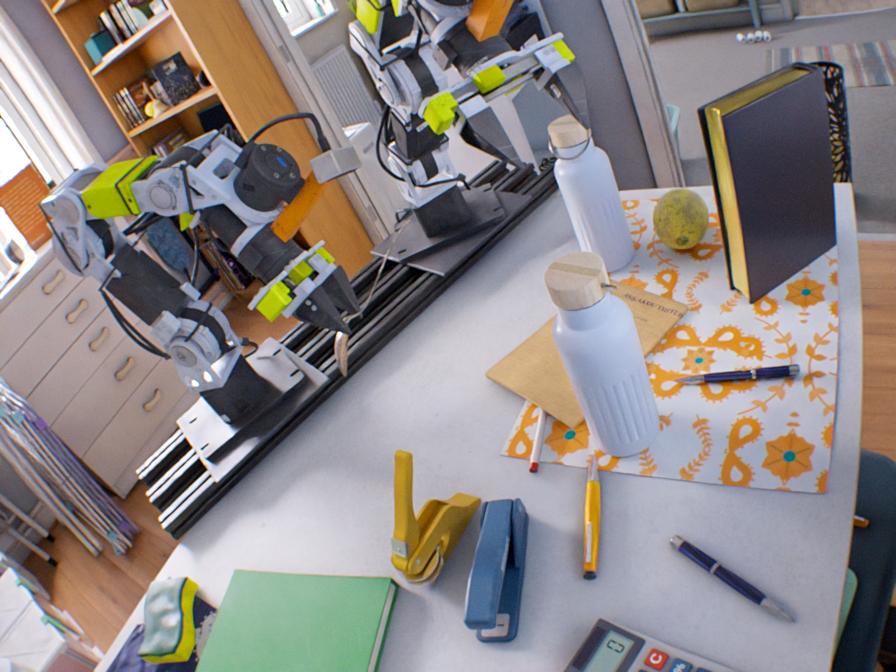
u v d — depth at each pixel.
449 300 0.889
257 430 0.775
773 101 0.512
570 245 0.872
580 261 0.473
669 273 0.739
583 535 0.524
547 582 0.502
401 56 0.662
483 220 0.932
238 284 2.869
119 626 1.612
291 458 0.764
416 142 0.807
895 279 1.435
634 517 0.516
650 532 0.498
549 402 0.642
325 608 0.544
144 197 0.568
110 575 1.817
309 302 0.607
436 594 0.536
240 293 2.912
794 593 0.395
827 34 2.813
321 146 0.574
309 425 0.800
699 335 0.643
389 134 0.823
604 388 0.503
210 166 0.570
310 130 2.294
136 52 2.339
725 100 0.532
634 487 0.540
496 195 0.999
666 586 0.453
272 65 2.110
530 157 1.486
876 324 1.366
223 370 0.774
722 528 0.469
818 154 0.564
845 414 0.489
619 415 0.524
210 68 1.885
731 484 0.496
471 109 0.500
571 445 0.606
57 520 2.201
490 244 0.942
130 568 1.808
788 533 0.436
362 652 0.492
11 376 1.714
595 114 1.744
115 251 0.701
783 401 0.532
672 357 0.637
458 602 0.521
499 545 0.499
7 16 1.915
